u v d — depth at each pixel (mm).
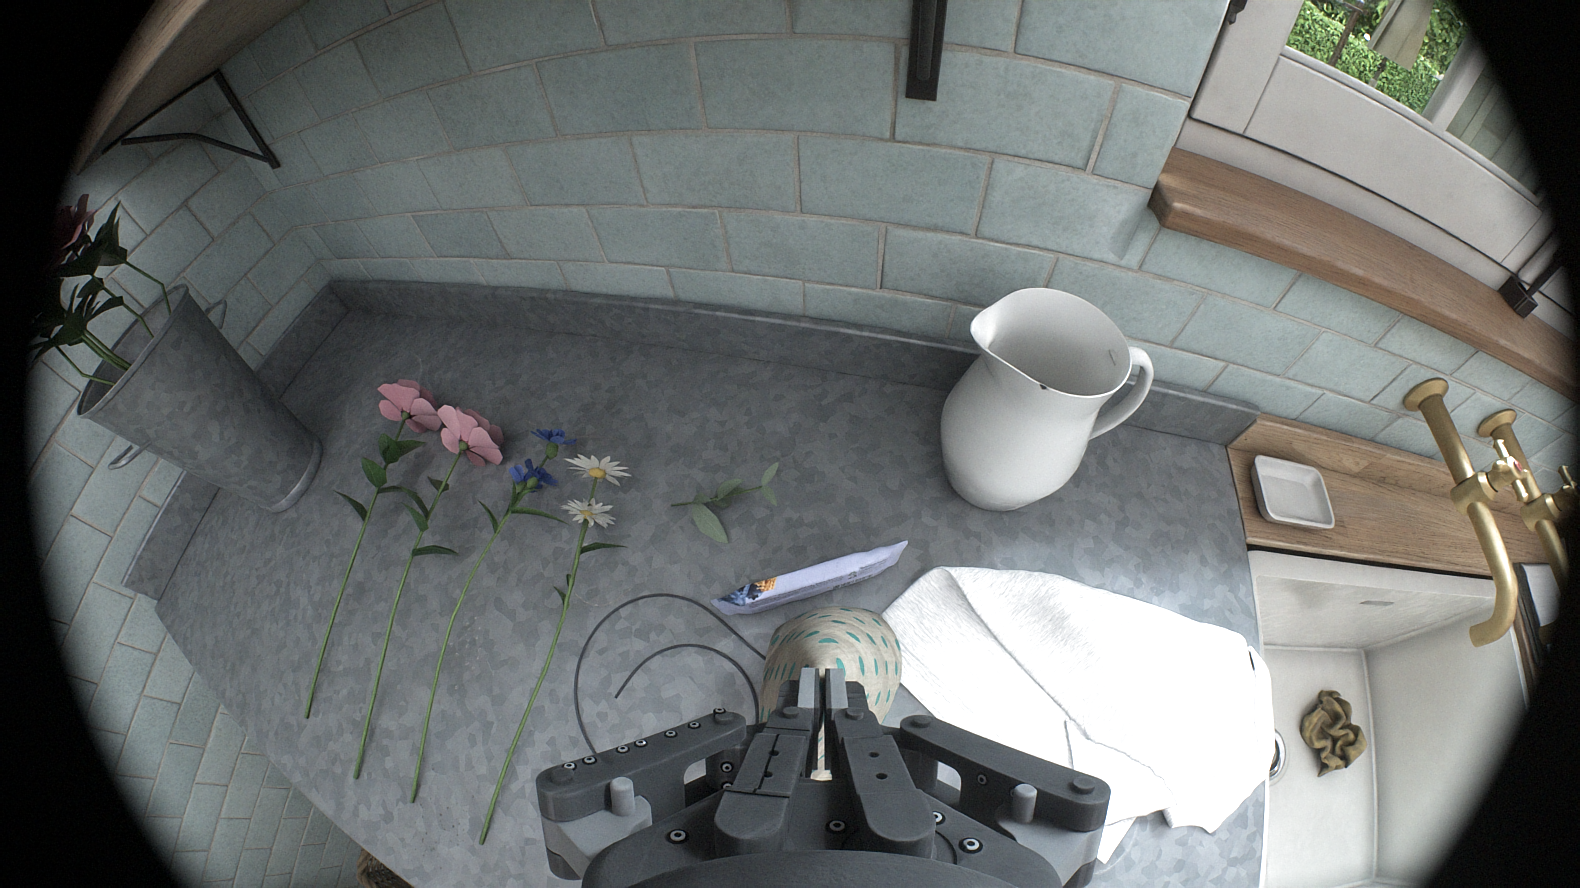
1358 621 448
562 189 430
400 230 521
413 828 279
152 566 362
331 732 317
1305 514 403
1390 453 377
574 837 72
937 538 432
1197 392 429
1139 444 476
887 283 449
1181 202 275
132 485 344
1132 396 360
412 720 336
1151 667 340
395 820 280
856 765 90
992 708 342
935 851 66
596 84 331
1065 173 313
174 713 367
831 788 89
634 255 491
